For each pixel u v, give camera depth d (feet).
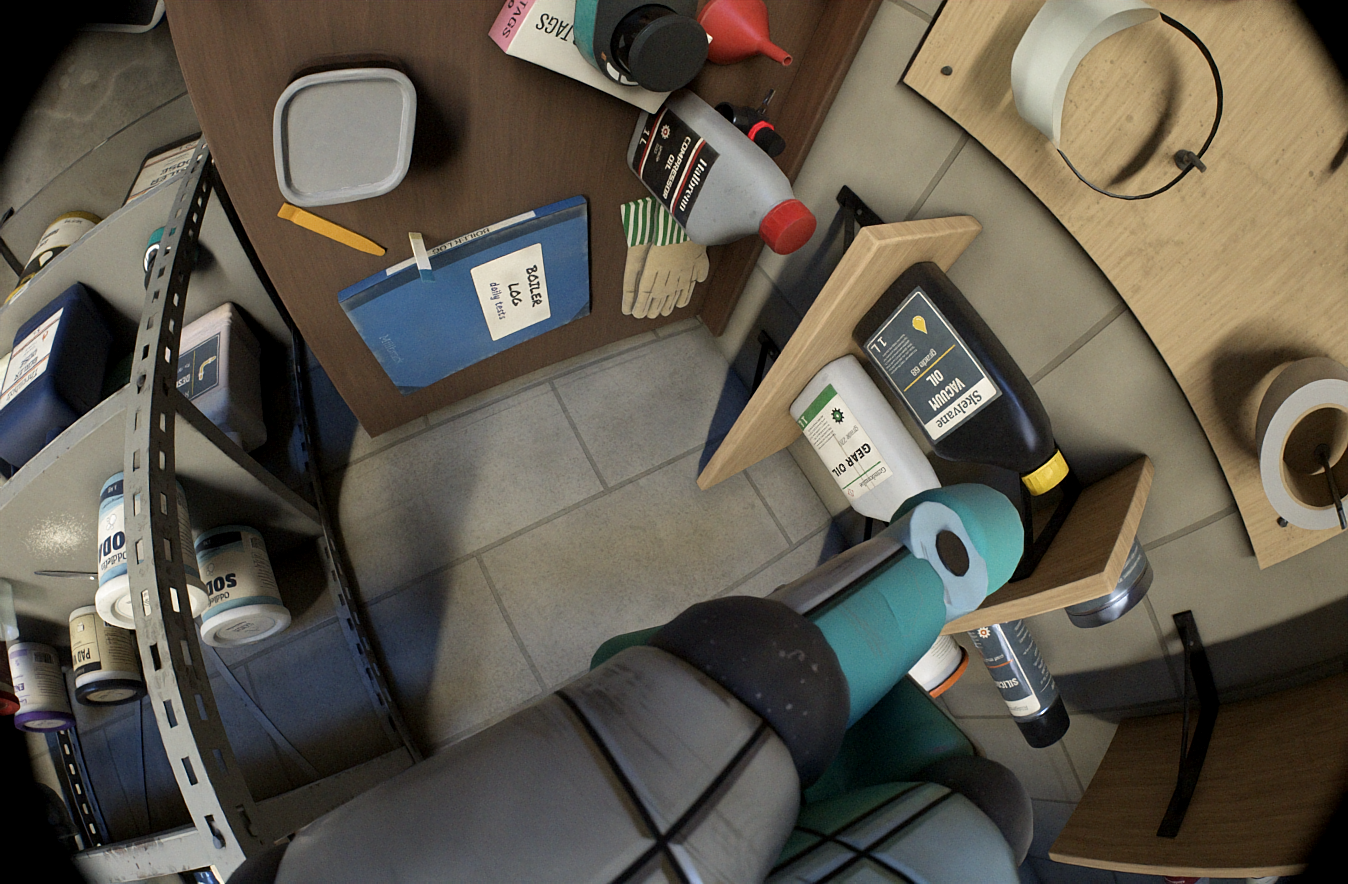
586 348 2.541
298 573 1.759
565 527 2.257
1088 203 0.893
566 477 2.371
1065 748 1.535
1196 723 0.846
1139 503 0.900
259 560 1.370
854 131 1.511
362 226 1.150
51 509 0.518
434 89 0.928
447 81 0.930
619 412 2.611
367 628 1.771
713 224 1.322
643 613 2.166
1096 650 1.337
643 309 2.367
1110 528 0.880
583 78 0.996
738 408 2.819
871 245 1.016
